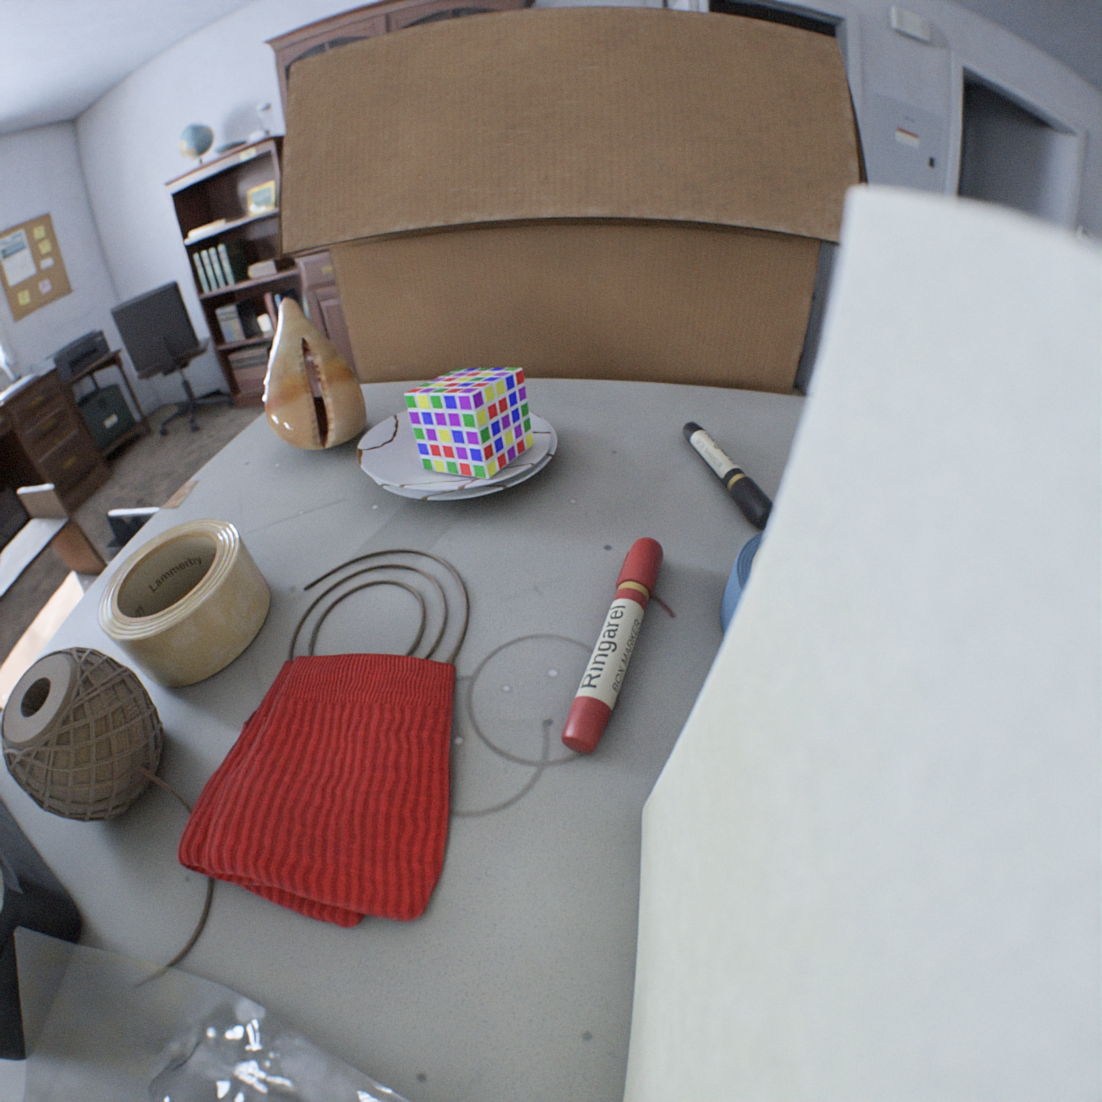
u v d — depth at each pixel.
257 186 1.812
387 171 0.368
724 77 0.273
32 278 1.576
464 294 0.523
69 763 0.141
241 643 0.253
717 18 0.237
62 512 1.012
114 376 2.469
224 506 0.378
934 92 0.898
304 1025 0.118
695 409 0.447
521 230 0.458
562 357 0.564
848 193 0.300
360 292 0.534
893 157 1.247
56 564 1.578
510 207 0.372
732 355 0.519
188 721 0.222
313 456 0.426
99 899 0.142
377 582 0.292
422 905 0.153
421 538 0.323
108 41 0.714
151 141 1.541
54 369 1.608
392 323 0.561
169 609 0.219
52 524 1.014
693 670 0.232
